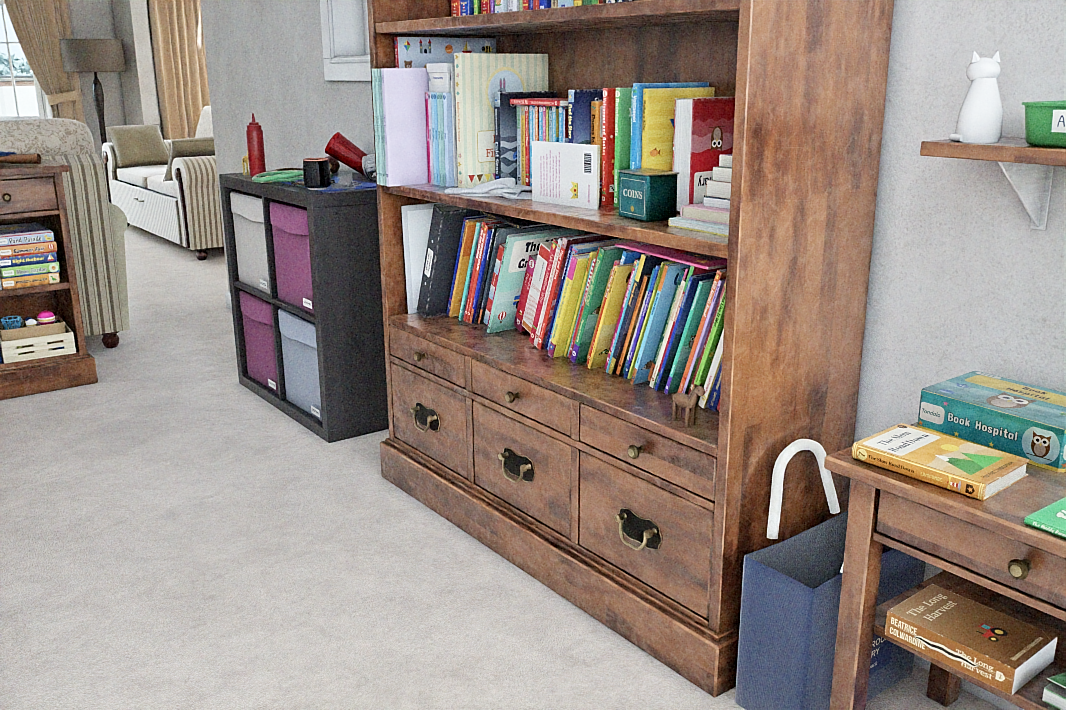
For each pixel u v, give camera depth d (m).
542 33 2.432
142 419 3.228
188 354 3.968
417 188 2.375
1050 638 1.406
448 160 2.391
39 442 3.031
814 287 1.711
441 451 2.493
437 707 1.759
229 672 1.865
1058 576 1.235
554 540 2.130
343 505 2.581
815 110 1.605
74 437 3.072
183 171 5.711
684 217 1.785
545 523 2.164
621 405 1.901
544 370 2.125
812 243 1.679
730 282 1.596
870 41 1.651
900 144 1.725
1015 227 1.585
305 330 3.033
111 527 2.462
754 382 1.669
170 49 8.357
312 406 3.084
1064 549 1.183
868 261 1.791
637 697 1.784
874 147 1.724
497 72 2.349
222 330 4.333
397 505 2.579
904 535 1.411
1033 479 1.366
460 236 2.494
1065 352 1.555
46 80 7.853
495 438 2.271
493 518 2.297
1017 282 1.598
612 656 1.910
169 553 2.328
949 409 1.509
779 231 1.619
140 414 3.275
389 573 2.230
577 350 2.157
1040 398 1.499
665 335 1.944
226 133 4.389
